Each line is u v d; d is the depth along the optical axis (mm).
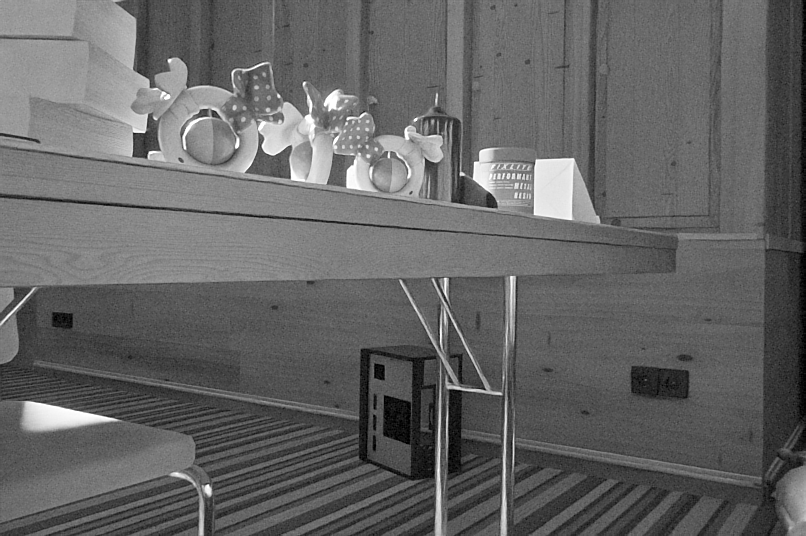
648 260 1201
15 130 437
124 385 3756
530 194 984
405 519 1970
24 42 463
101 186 377
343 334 2994
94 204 378
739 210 2180
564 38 2551
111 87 501
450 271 675
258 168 3350
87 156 371
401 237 609
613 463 2358
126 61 549
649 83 2385
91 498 2097
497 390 1462
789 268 2614
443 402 1524
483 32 2724
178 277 422
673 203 2336
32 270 351
